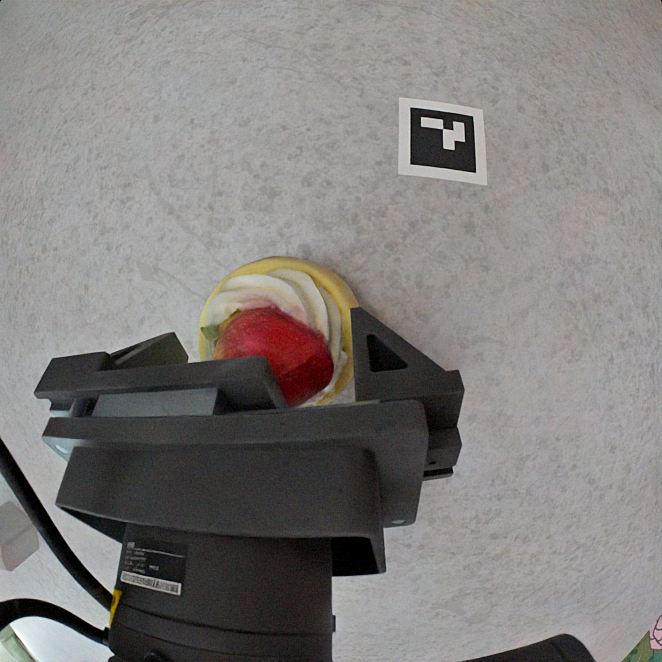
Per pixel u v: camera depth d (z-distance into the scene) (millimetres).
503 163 168
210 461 69
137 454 73
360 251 180
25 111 185
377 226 178
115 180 186
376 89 169
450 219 175
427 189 174
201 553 58
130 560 57
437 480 190
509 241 173
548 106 160
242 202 182
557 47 152
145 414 80
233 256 185
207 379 82
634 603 192
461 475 189
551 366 178
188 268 188
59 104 182
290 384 125
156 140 181
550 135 163
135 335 195
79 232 191
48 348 202
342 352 145
